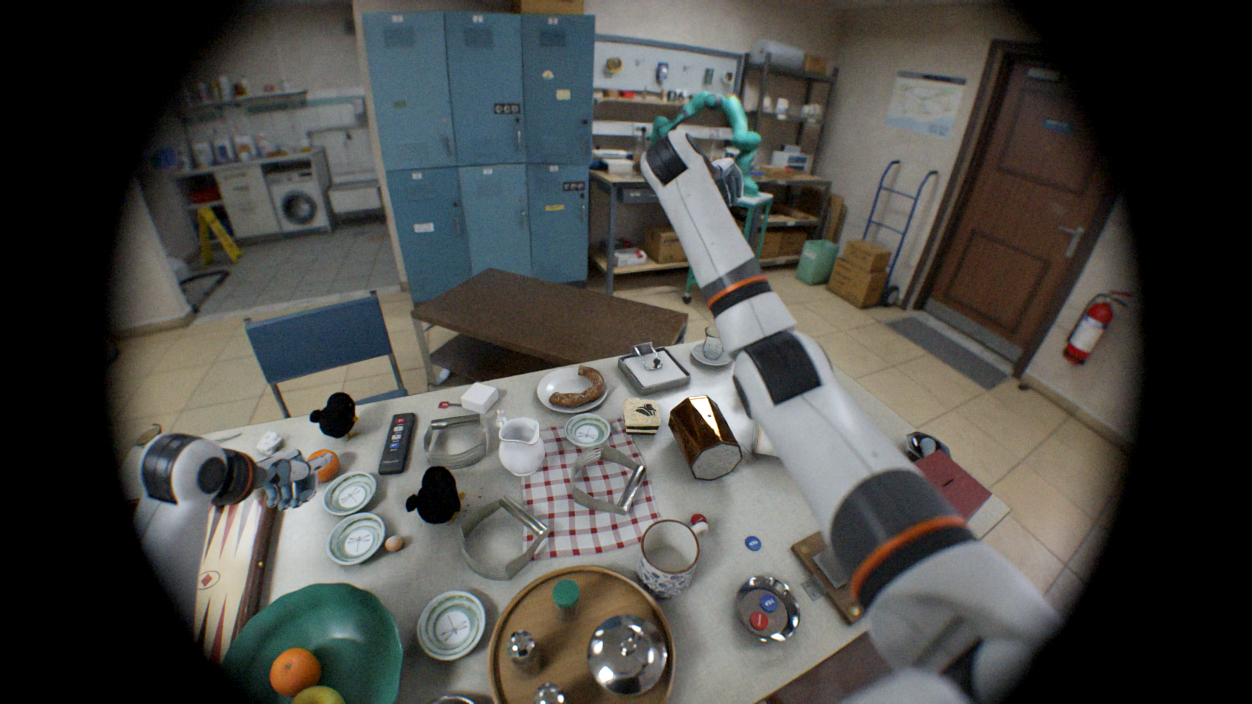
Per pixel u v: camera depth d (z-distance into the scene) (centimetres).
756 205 243.2
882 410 95.5
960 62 231.5
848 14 300.4
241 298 274.1
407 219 230.3
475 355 203.1
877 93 298.7
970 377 239.3
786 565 61.5
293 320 104.7
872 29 285.1
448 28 185.8
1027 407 214.1
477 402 86.2
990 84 221.7
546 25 198.6
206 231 314.4
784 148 339.1
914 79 266.5
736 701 44.9
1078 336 191.2
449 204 235.8
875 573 22.3
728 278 43.6
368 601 47.5
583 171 257.4
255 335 100.1
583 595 54.2
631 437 84.3
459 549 60.9
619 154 288.5
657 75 277.2
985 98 226.8
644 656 42.0
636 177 269.4
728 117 238.4
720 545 64.4
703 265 45.5
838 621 53.5
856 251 307.9
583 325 179.8
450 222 241.7
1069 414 208.8
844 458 28.2
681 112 251.0
